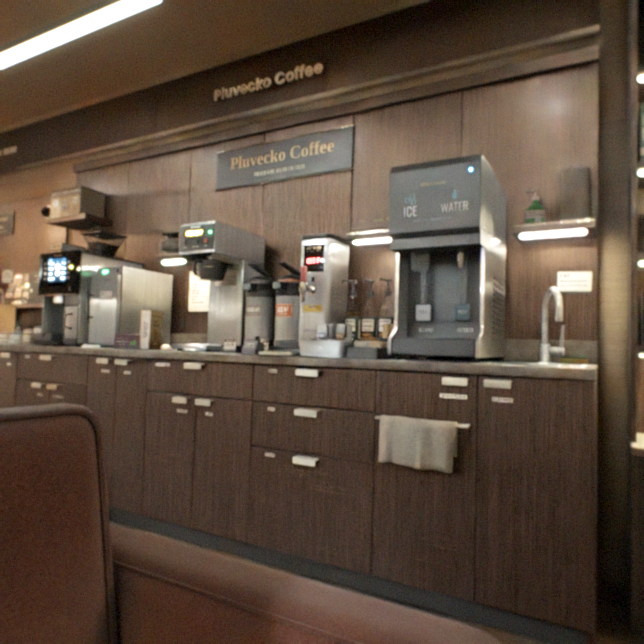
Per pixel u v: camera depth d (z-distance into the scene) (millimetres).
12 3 2763
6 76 3539
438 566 1772
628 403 2009
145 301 3069
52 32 2938
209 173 3228
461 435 1758
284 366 2121
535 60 2290
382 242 2515
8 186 4343
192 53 3192
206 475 2289
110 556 788
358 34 2766
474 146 2431
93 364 2697
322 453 2013
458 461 1758
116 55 3239
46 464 702
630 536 1815
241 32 2962
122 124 3651
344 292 2561
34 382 2935
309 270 2463
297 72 2921
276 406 2129
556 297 1911
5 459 658
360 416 1943
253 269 2831
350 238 2470
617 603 1941
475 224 1833
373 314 2636
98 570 752
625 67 2163
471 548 1722
